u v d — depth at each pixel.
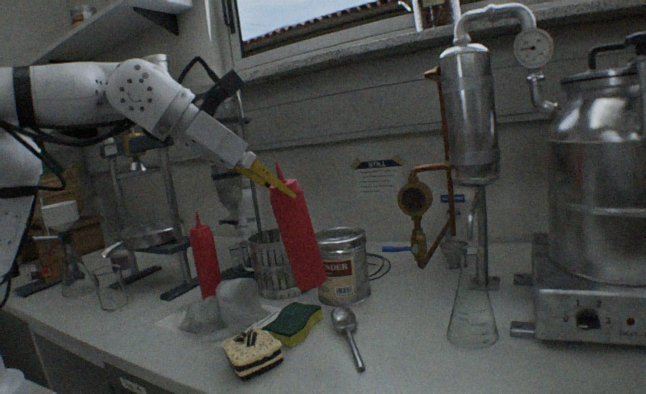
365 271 0.754
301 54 1.202
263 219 1.196
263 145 1.245
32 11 1.623
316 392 0.496
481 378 0.461
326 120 1.109
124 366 0.644
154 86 0.463
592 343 0.472
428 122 0.958
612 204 0.436
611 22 0.718
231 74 0.480
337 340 0.622
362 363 0.531
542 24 0.744
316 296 0.809
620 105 0.424
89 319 0.826
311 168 1.221
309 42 1.182
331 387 0.502
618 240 0.437
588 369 0.424
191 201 1.547
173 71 1.452
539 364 0.459
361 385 0.496
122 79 0.450
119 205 1.041
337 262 0.727
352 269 0.731
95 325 0.791
